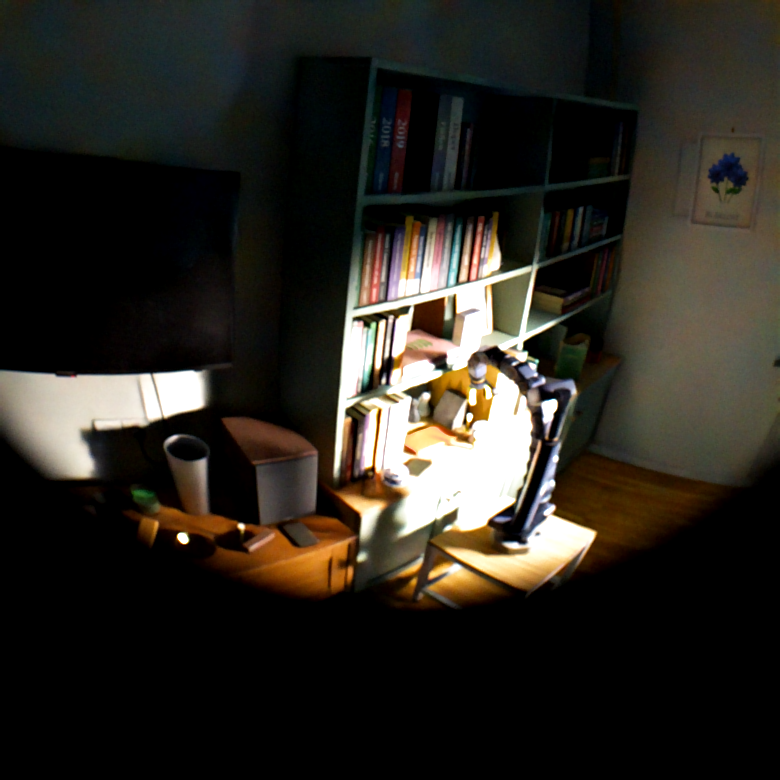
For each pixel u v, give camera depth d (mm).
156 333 998
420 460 1232
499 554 877
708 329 1777
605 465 1804
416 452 1269
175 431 1038
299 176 1331
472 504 1290
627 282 2148
